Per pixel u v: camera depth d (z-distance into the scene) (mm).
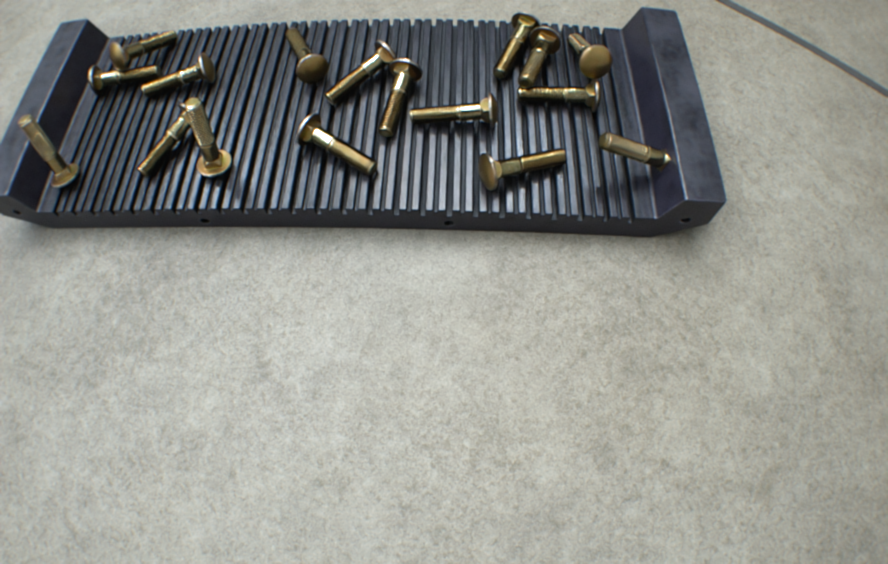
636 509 290
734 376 317
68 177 337
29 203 331
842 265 346
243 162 347
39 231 359
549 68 376
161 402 313
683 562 277
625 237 353
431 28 400
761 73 413
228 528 286
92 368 320
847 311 332
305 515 290
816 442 300
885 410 306
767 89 406
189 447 303
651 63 354
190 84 377
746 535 282
